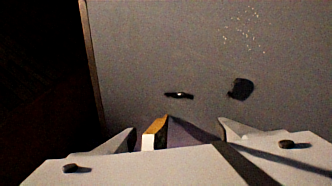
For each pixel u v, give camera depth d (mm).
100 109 494
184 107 385
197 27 307
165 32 333
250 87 314
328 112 280
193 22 306
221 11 283
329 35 239
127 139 180
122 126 488
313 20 240
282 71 284
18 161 1272
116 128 501
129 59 389
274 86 298
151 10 325
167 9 314
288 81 286
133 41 367
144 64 379
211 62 323
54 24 1529
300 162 83
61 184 89
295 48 263
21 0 1606
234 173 83
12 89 1137
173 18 316
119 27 365
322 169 76
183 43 329
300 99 290
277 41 269
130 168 97
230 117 354
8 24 1422
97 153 128
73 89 1395
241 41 290
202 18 298
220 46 306
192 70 344
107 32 382
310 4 234
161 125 384
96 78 451
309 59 262
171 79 369
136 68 391
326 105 277
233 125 171
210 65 326
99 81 451
